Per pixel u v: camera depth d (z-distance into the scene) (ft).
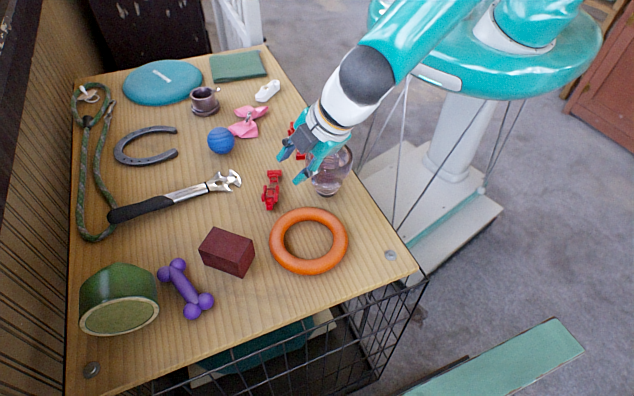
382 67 1.365
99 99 3.119
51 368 1.906
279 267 2.045
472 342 3.895
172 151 2.621
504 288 4.320
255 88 3.253
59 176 2.795
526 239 4.792
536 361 1.746
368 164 4.976
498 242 4.757
